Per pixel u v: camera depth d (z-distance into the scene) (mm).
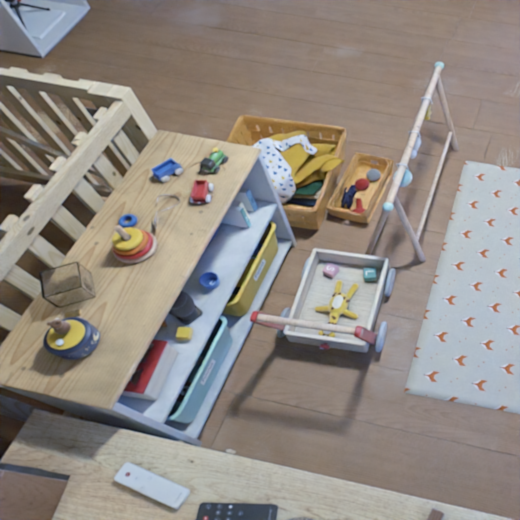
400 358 2104
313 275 2214
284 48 3009
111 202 1658
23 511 1224
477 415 1998
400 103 2812
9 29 2755
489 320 2194
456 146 2615
